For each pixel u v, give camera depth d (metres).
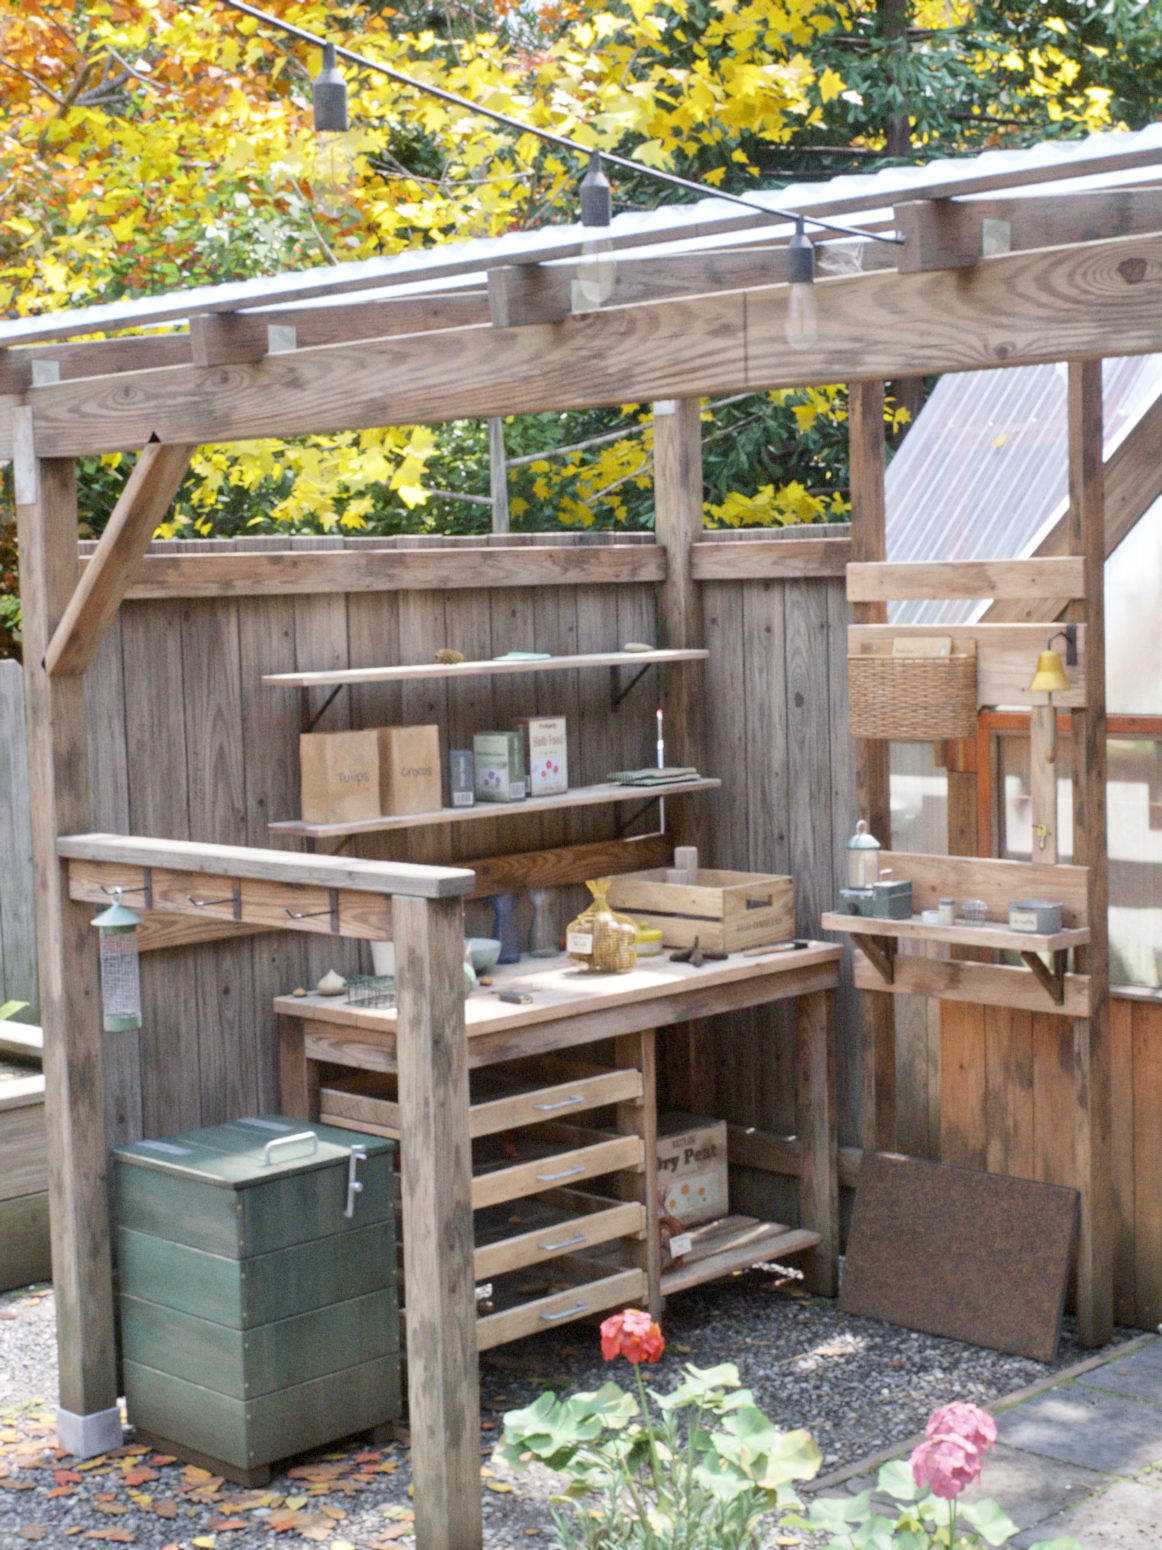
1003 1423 4.968
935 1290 5.578
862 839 5.577
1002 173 3.007
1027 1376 5.278
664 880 6.097
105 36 21.099
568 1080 5.293
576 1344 5.568
